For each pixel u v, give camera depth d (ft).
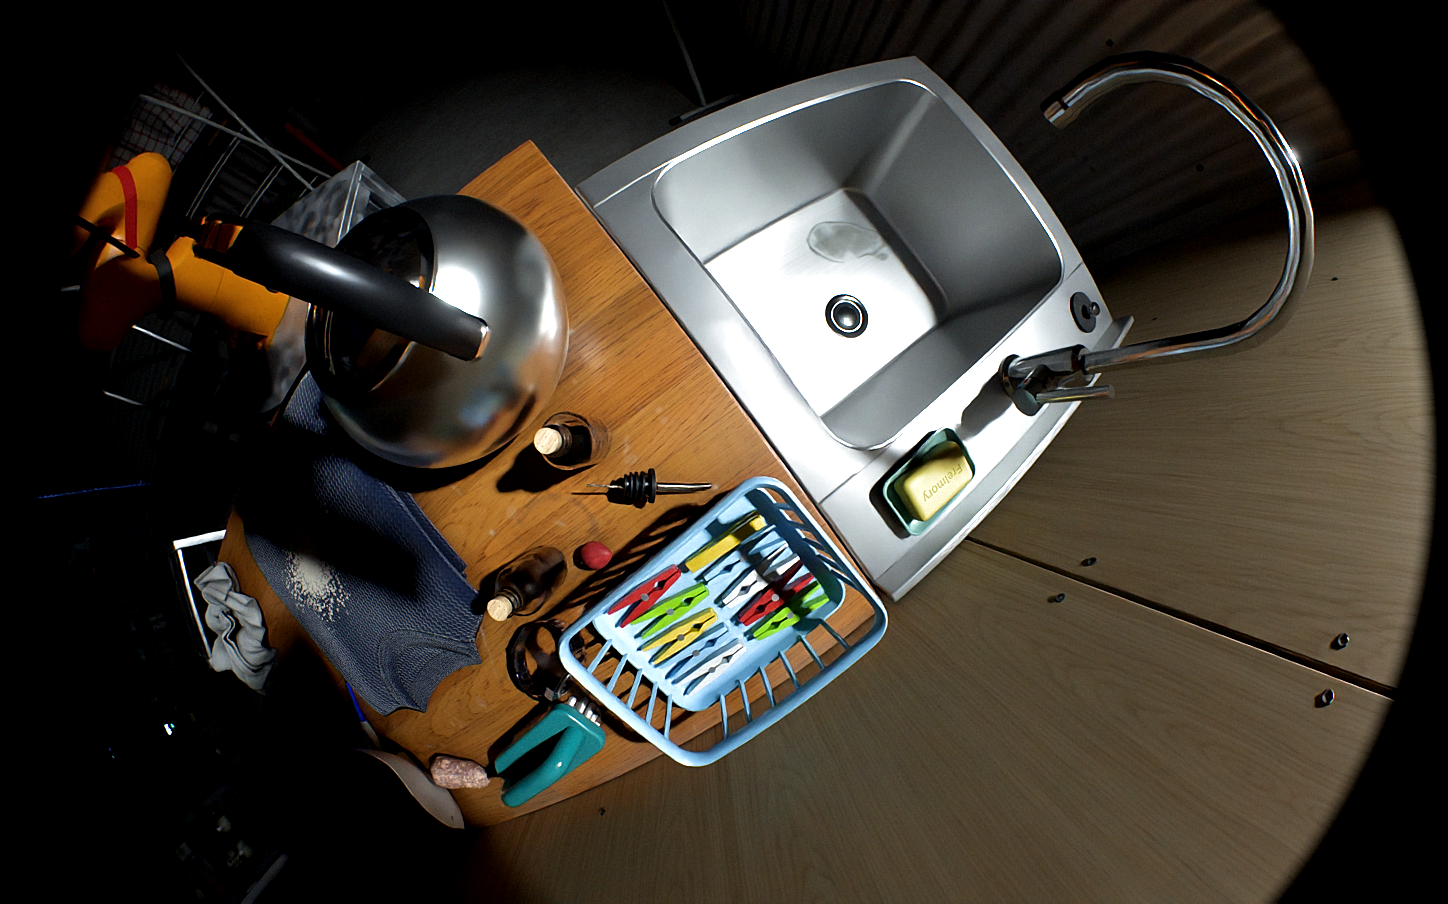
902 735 0.671
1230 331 0.368
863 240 2.090
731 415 1.055
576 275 0.995
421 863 0.825
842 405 2.048
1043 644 0.606
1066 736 0.404
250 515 0.707
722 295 1.136
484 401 0.673
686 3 3.126
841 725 0.812
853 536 1.206
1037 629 0.650
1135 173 1.302
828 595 1.087
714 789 0.828
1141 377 0.934
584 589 1.036
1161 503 0.576
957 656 0.764
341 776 0.743
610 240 1.001
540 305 0.723
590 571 1.035
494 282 0.605
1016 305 1.434
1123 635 0.459
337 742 0.883
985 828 0.364
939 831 0.414
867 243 2.096
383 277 0.325
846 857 0.465
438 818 0.708
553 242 0.982
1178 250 1.186
